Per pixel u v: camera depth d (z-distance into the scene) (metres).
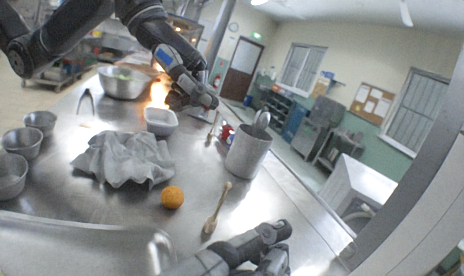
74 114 0.450
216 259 0.087
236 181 0.475
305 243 0.342
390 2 1.840
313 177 2.894
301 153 3.450
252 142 0.459
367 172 1.093
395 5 1.830
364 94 2.893
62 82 2.261
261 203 0.425
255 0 4.129
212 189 0.412
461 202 0.096
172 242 0.236
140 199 0.306
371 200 0.725
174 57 0.209
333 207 0.865
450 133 0.199
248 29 5.260
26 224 0.147
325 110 3.220
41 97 1.936
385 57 2.559
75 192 0.249
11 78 1.953
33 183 0.213
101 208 0.251
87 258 0.170
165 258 0.214
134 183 0.334
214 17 4.752
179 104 0.245
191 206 0.342
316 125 3.210
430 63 1.873
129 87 0.648
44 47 0.218
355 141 2.689
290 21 4.911
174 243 0.255
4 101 1.433
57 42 0.221
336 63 3.503
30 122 0.302
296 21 4.698
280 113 4.432
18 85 1.891
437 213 0.114
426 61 1.928
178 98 0.265
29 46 0.217
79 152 0.335
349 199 0.778
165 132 0.530
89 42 3.165
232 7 1.414
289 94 4.693
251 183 0.490
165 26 0.209
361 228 0.762
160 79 1.187
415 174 0.245
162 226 0.275
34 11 3.626
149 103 0.755
